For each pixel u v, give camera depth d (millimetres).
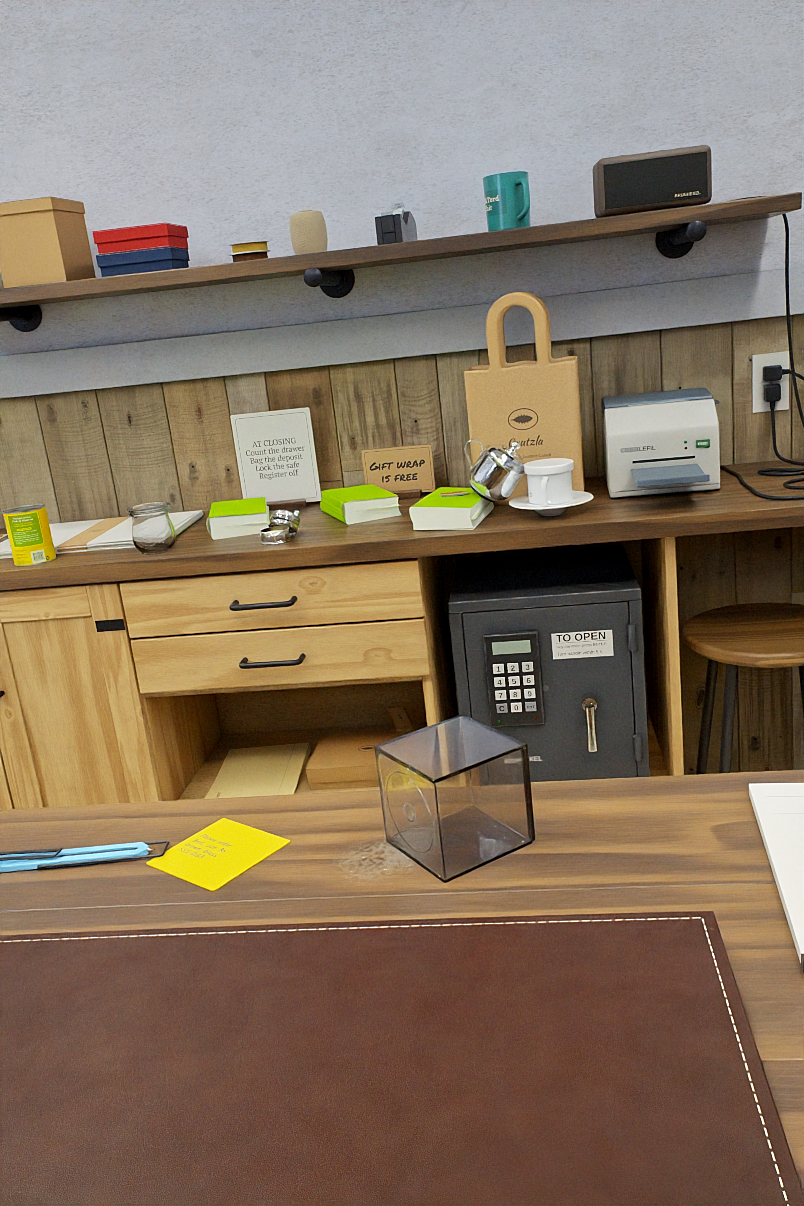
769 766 2335
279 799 838
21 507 1960
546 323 1878
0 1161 496
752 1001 551
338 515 2017
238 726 2415
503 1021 548
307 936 641
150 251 1951
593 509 1870
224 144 2070
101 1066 550
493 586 1964
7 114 2098
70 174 2118
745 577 2215
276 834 782
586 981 572
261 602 1878
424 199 2060
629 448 1897
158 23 2020
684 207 1801
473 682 1935
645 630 2245
